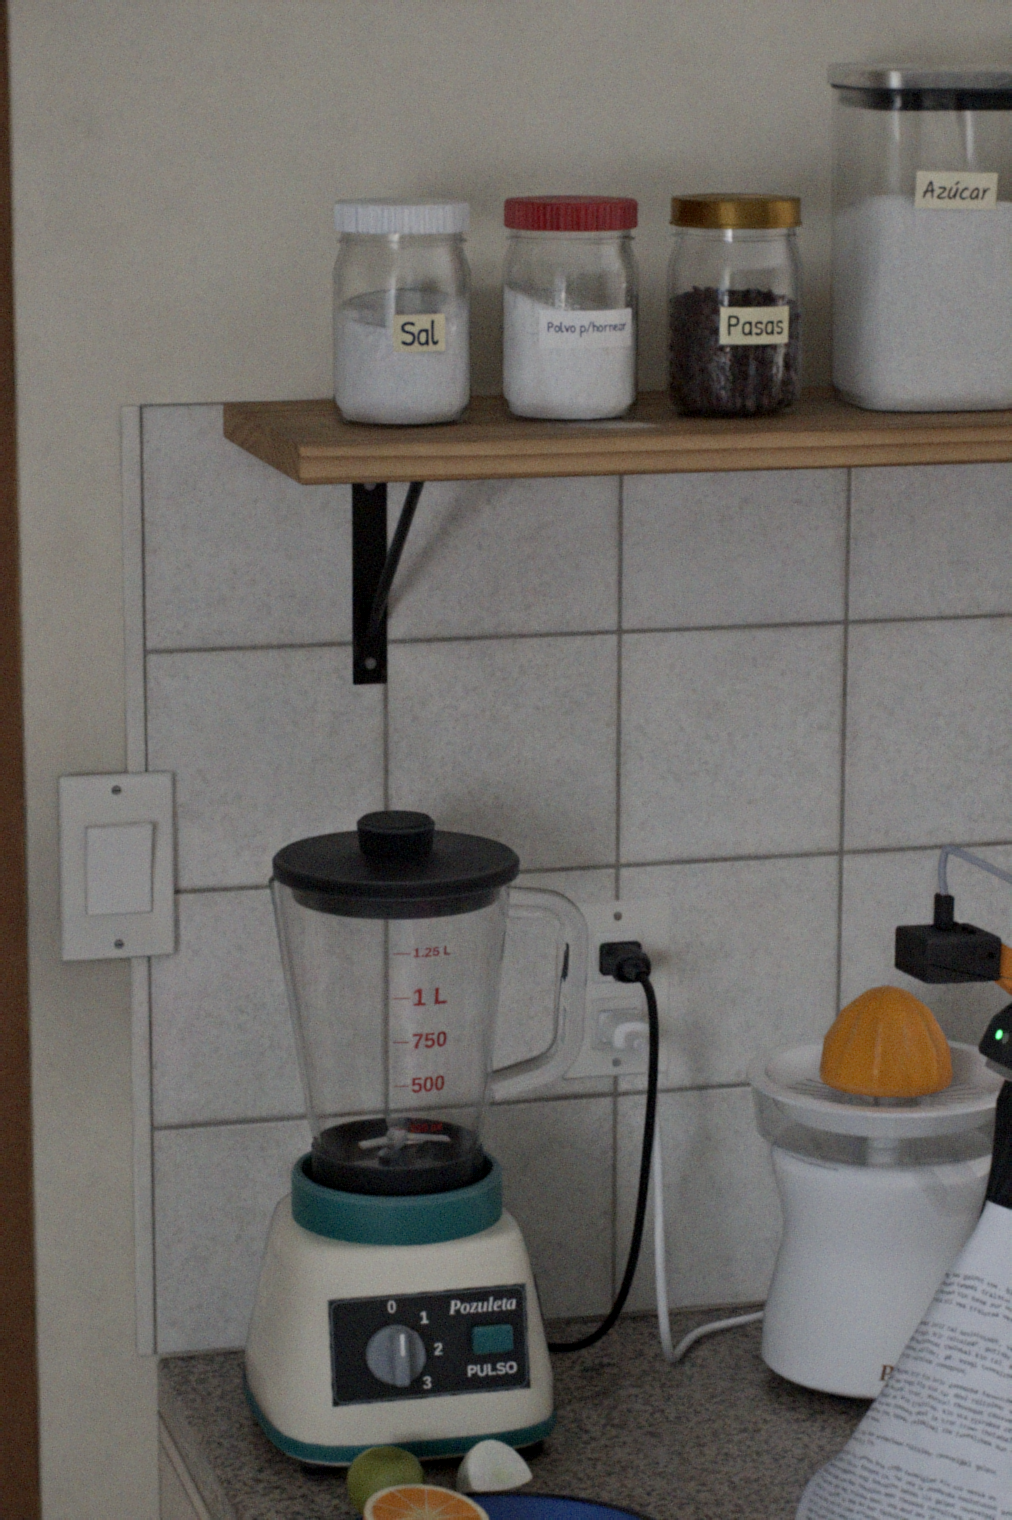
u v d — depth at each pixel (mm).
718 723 2477
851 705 2498
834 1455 2306
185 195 2327
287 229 2347
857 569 2481
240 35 2317
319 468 2154
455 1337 2262
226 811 2403
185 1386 2413
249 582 2379
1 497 2327
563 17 2366
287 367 2363
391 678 2414
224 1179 2450
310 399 2371
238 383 2357
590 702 2452
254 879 2417
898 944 2021
